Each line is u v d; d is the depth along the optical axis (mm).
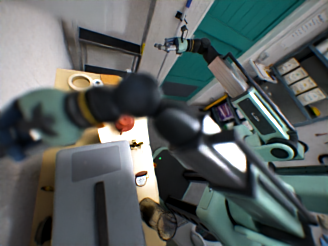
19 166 305
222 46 1198
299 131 1532
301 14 951
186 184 1268
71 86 543
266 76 1304
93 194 305
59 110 144
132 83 131
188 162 204
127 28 780
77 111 140
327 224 932
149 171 563
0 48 256
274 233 296
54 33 563
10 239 271
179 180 1252
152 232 470
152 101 141
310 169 521
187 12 765
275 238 302
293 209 277
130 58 999
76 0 120
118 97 138
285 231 286
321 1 880
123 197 331
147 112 146
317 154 1407
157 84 140
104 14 135
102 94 134
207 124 184
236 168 196
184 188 1240
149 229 470
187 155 183
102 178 328
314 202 381
